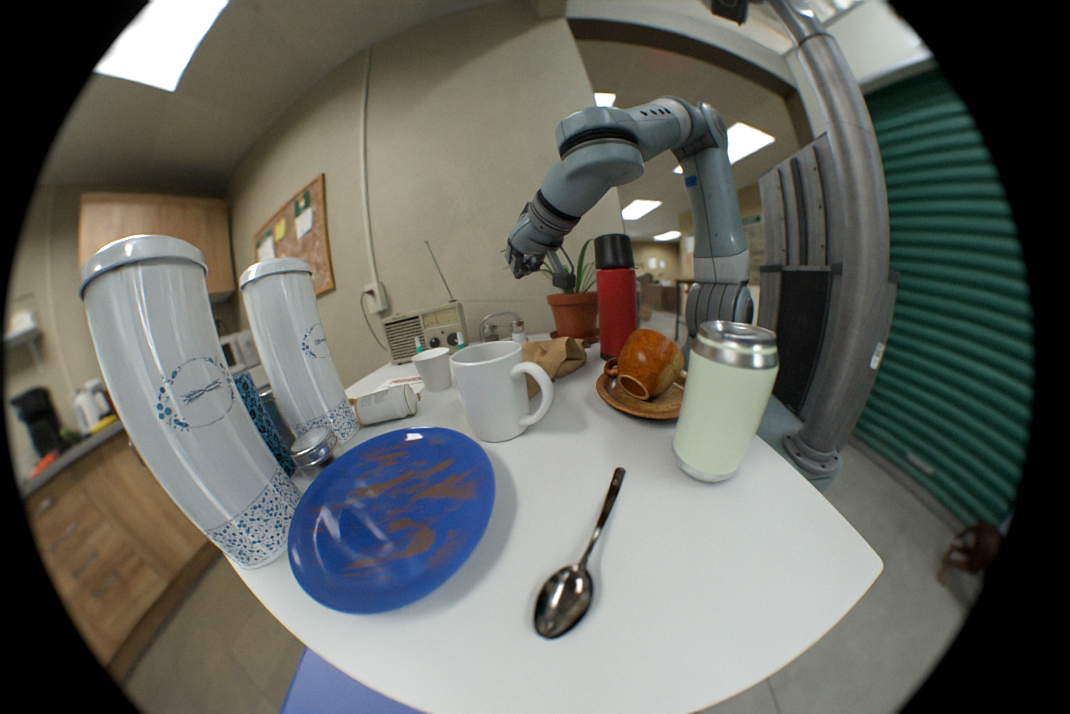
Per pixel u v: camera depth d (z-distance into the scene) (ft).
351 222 2.011
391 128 1.527
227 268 2.003
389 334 1.861
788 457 0.441
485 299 2.307
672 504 0.377
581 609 0.215
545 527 0.408
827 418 0.312
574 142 0.385
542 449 0.673
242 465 0.245
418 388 1.314
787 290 0.649
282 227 1.949
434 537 0.375
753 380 0.265
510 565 0.327
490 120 1.524
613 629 0.176
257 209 1.801
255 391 0.470
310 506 0.387
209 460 0.164
